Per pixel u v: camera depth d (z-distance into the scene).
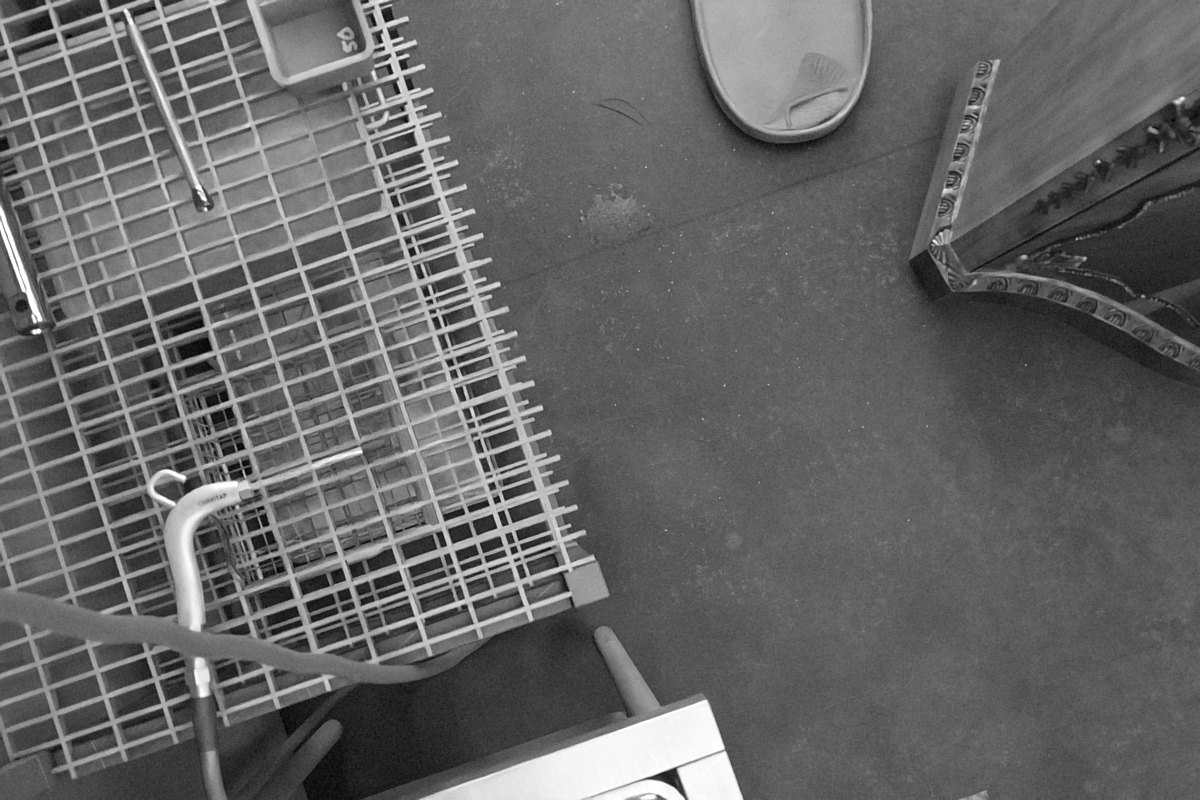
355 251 0.895
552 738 1.138
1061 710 1.762
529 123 1.818
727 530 1.779
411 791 1.115
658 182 1.811
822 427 1.788
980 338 1.796
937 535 1.778
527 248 1.806
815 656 1.768
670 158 1.814
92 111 1.265
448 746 1.761
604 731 0.887
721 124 1.817
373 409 0.888
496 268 1.804
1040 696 1.763
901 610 1.771
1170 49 1.143
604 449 1.787
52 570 1.131
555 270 1.804
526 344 1.797
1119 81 1.247
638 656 1.768
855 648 1.768
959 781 1.756
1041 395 1.790
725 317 1.799
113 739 0.884
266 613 0.879
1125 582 1.773
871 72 1.821
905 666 1.766
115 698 1.176
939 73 1.820
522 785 0.871
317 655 0.727
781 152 1.814
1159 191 1.267
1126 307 1.692
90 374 1.252
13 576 0.882
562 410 1.791
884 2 1.827
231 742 1.486
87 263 0.898
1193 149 1.121
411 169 1.265
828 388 1.792
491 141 1.816
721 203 1.809
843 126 1.816
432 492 0.884
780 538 1.778
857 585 1.774
